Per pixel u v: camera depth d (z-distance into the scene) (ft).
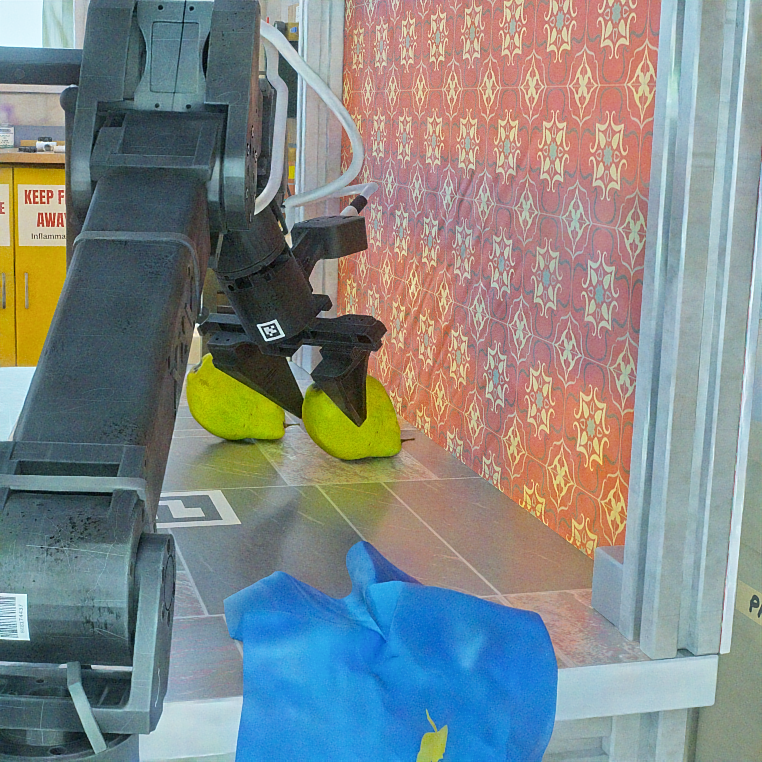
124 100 2.285
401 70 4.023
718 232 2.210
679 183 2.168
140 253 1.948
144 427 1.694
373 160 4.334
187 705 2.090
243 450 3.642
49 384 1.738
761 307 6.062
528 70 3.091
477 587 2.637
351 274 4.627
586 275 2.821
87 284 1.893
